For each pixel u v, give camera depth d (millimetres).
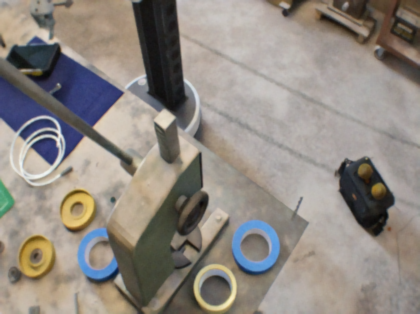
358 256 1746
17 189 931
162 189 555
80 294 791
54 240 858
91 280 809
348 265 1724
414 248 1755
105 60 2467
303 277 1701
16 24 1315
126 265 616
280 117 2195
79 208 904
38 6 893
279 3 2698
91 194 925
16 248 844
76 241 858
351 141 2106
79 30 2654
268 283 808
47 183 937
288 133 2134
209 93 2294
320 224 1840
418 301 1610
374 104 2257
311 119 2188
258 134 2131
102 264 830
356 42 2569
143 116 1054
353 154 2058
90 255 841
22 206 905
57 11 2805
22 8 2868
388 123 2178
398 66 2450
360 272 1703
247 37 2572
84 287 800
